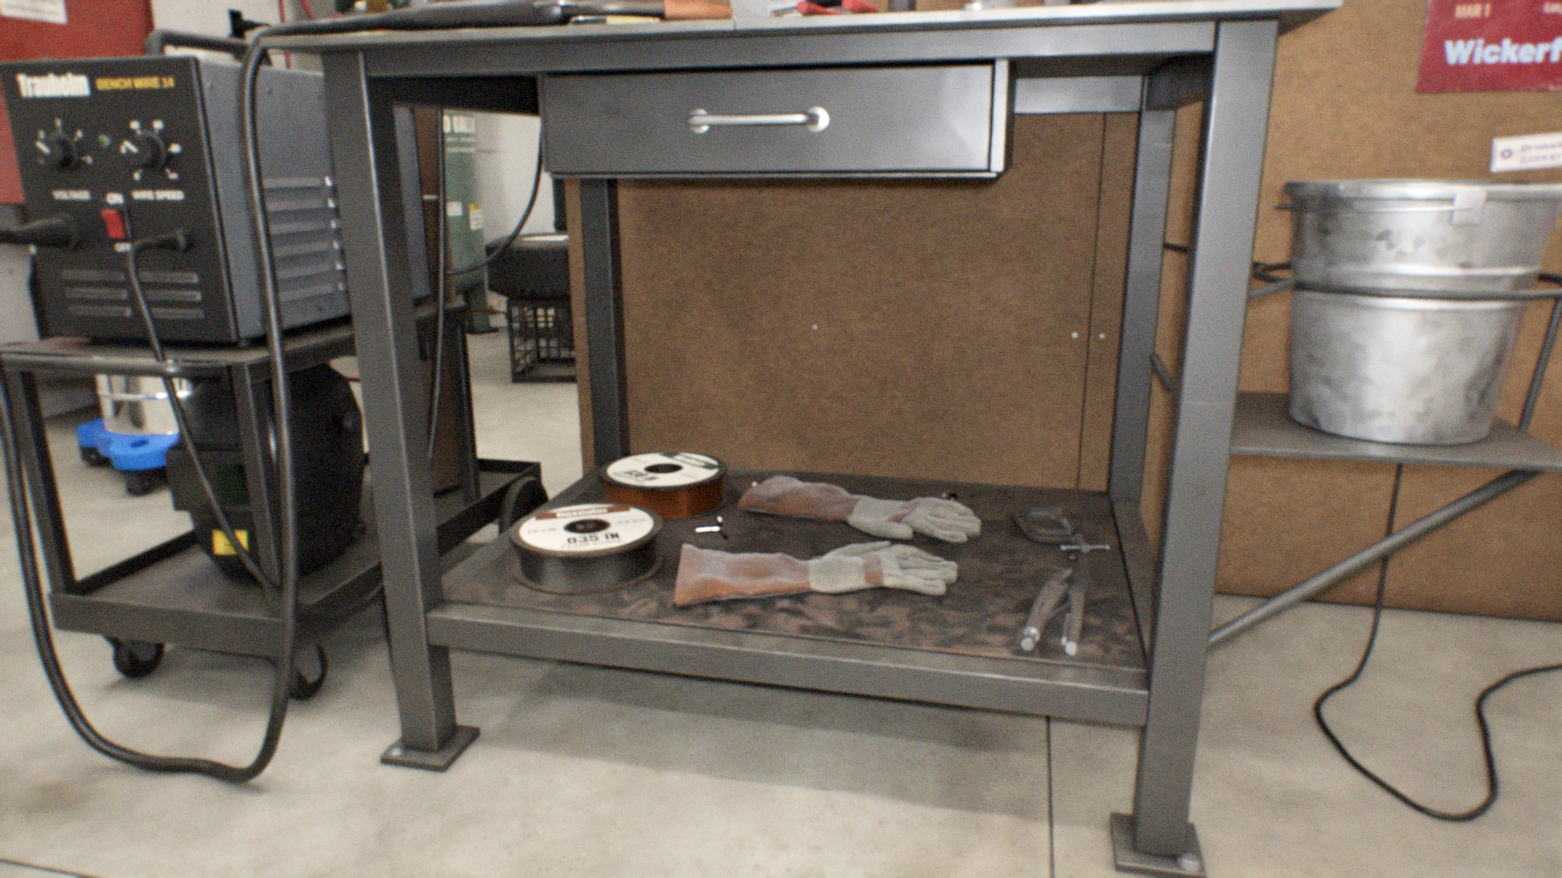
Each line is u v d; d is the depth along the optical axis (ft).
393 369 3.763
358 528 5.428
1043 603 3.923
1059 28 2.956
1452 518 3.335
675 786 4.026
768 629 3.861
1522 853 3.605
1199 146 3.040
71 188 4.144
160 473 8.130
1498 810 3.842
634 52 3.265
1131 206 4.992
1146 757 3.462
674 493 4.986
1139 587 4.244
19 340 9.657
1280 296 5.262
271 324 3.646
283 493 3.728
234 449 4.581
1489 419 3.464
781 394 6.042
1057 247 5.458
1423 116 4.905
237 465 4.550
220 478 4.576
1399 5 4.811
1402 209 3.167
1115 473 5.291
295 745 4.328
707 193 5.831
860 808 3.881
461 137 13.114
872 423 5.956
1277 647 5.125
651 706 4.616
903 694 3.634
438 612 4.057
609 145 3.448
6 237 3.938
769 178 5.725
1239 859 3.585
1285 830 3.737
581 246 6.097
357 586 4.771
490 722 4.494
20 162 4.170
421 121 5.647
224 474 4.569
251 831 3.774
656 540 4.770
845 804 3.906
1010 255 5.526
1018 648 3.697
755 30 3.027
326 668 4.774
